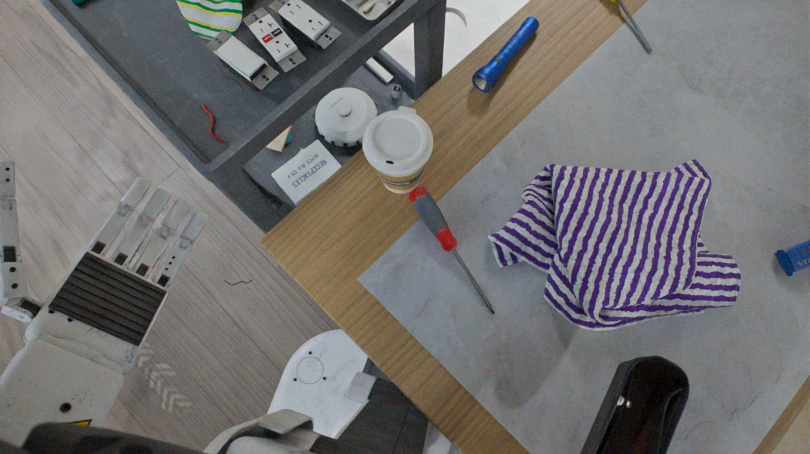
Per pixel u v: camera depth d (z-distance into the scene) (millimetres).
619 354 698
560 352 698
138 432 1362
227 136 674
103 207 1536
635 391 681
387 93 1089
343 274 726
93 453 109
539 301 717
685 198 740
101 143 1595
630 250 691
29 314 383
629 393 681
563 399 681
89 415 335
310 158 994
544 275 727
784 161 781
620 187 740
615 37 839
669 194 736
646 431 643
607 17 852
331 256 733
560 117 797
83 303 404
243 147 650
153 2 732
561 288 699
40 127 1608
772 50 837
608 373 691
